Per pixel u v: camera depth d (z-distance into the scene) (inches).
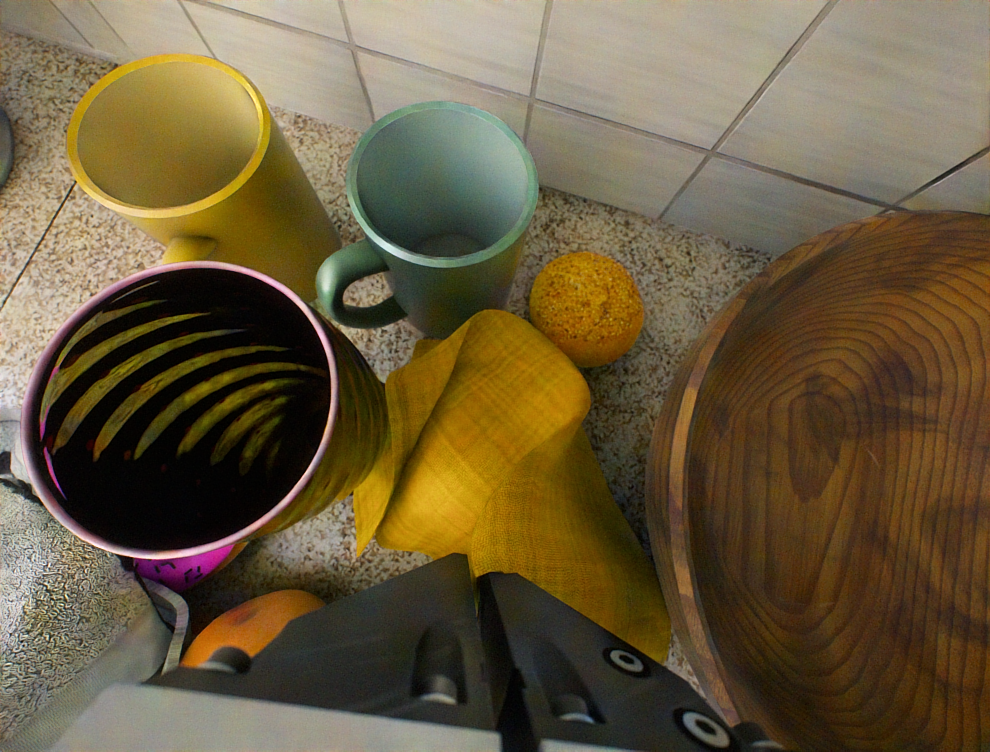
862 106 6.54
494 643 2.87
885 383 8.81
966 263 6.86
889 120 6.63
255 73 9.60
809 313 8.08
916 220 6.09
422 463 6.18
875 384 8.87
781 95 6.74
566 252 10.07
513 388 6.39
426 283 6.34
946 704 7.14
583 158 9.21
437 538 6.80
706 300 10.02
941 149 6.82
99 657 5.68
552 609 3.16
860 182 7.82
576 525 5.91
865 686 7.49
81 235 9.48
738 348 8.33
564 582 4.69
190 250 5.99
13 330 8.96
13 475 7.50
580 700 2.01
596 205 10.38
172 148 7.29
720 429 8.99
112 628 5.85
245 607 6.92
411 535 6.91
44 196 9.62
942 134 6.60
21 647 5.14
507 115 8.68
